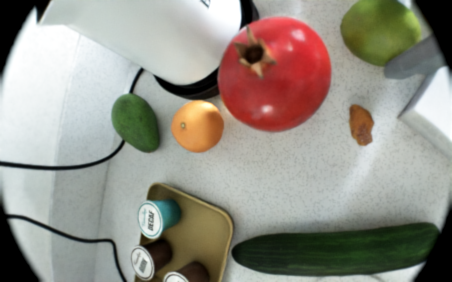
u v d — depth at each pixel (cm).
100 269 35.6
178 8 14.8
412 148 16.1
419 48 10.5
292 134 21.1
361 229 17.7
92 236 34.7
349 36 15.5
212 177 25.2
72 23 12.2
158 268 24.3
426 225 13.4
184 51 18.2
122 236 32.6
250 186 22.9
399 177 16.5
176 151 28.0
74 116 27.7
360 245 15.0
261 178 22.4
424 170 15.5
